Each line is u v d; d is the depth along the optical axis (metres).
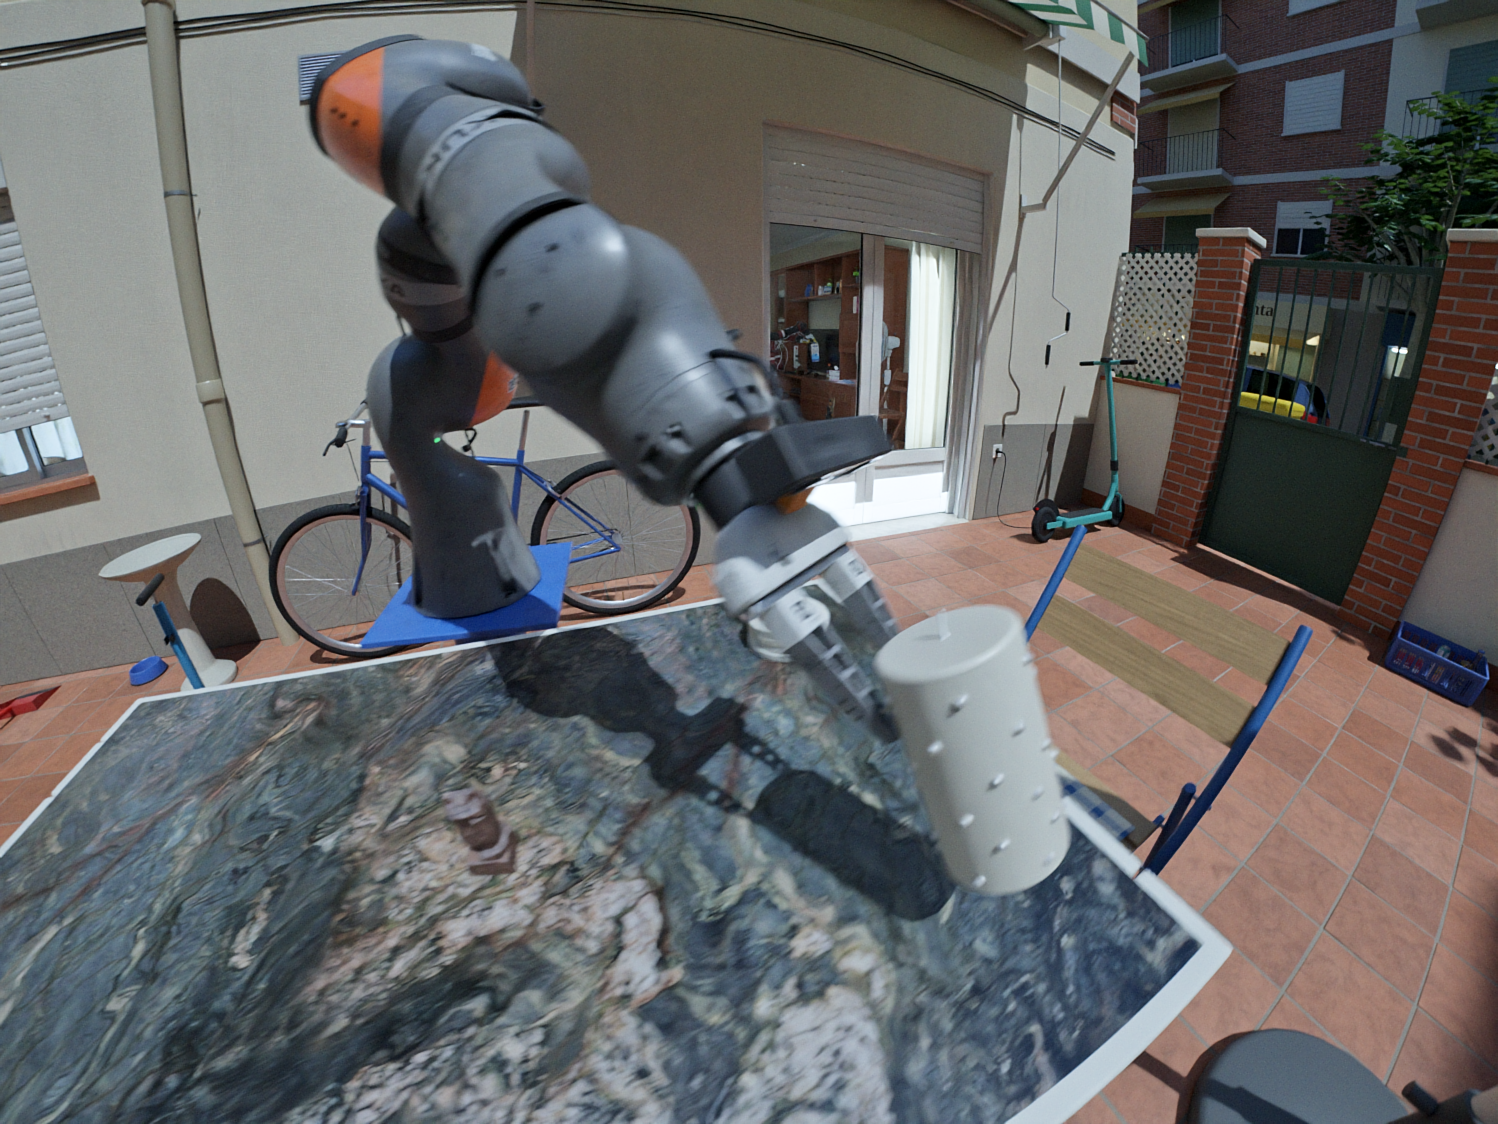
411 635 0.699
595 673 0.597
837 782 0.448
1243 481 2.471
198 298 1.227
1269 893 0.831
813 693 0.568
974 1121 0.192
